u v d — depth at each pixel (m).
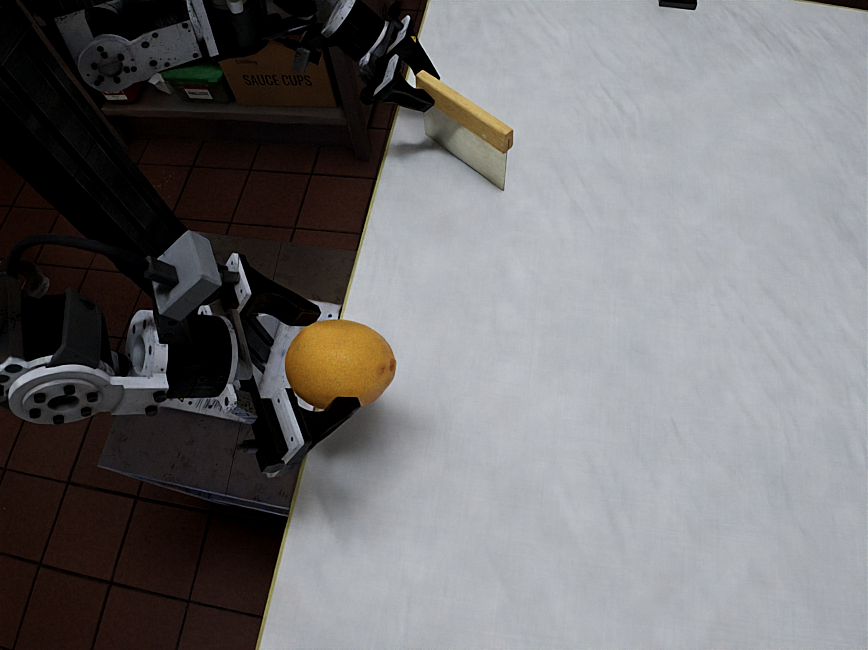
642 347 0.610
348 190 1.615
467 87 0.790
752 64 0.785
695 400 0.581
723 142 0.725
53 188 0.450
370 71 0.602
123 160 0.484
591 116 0.755
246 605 1.165
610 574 0.516
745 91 0.762
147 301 1.499
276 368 0.868
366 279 0.666
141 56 0.507
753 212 0.675
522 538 0.534
